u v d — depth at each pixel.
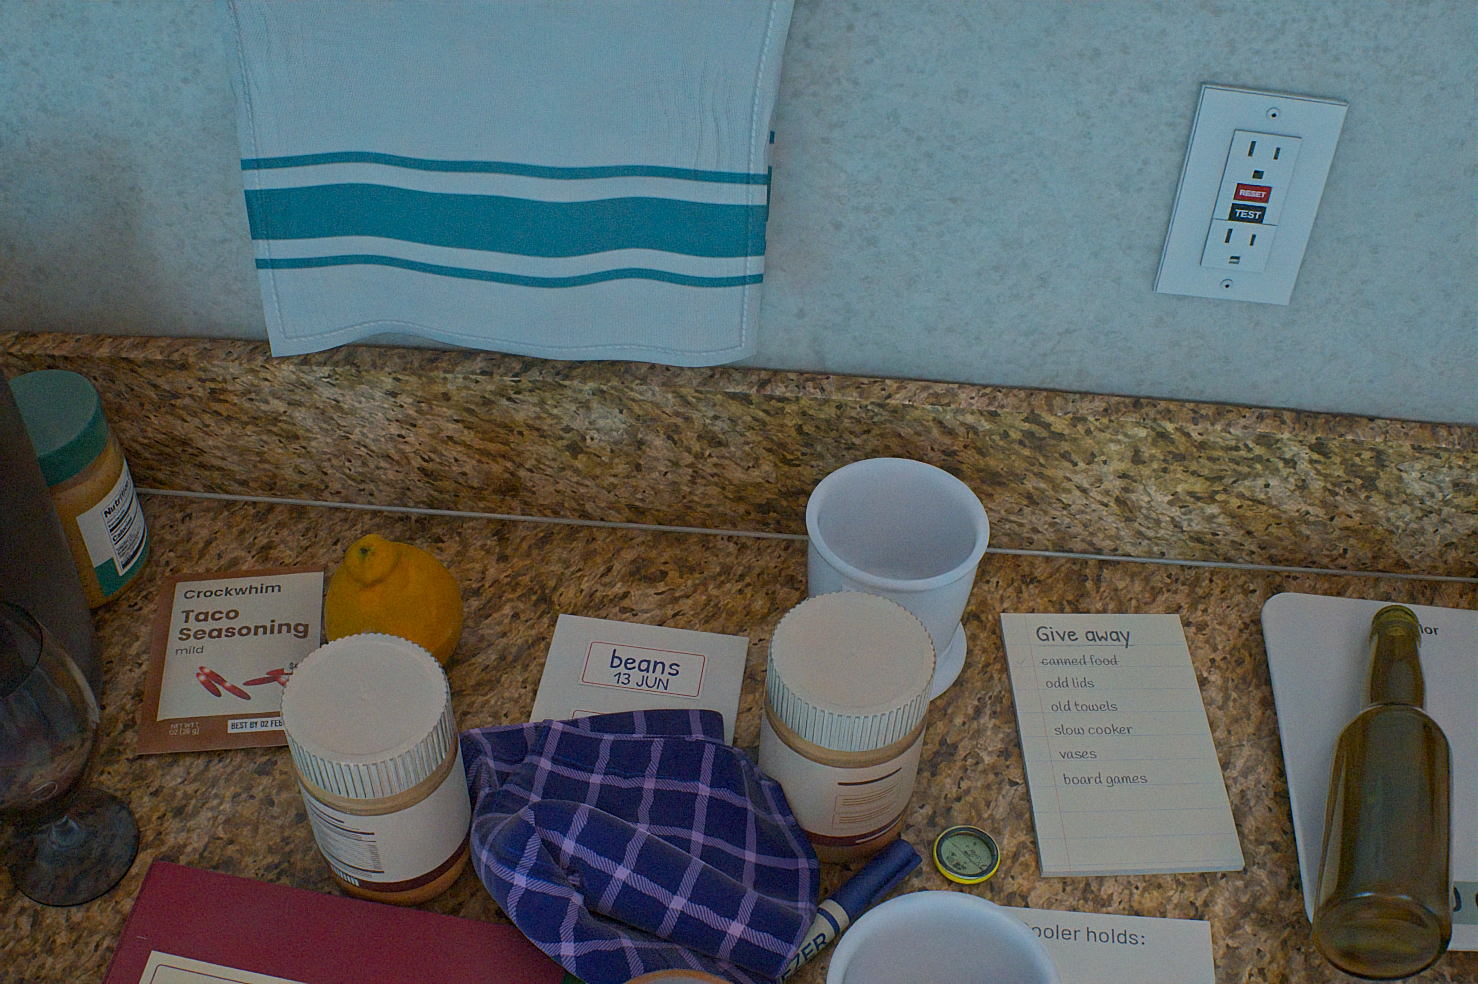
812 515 0.702
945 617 0.701
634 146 0.597
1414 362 0.735
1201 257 0.697
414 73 0.577
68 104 0.675
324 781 0.570
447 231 0.627
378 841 0.591
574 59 0.570
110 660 0.733
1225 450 0.757
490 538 0.810
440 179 0.610
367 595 0.690
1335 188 0.668
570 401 0.762
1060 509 0.793
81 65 0.660
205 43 0.651
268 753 0.697
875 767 0.608
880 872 0.647
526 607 0.774
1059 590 0.797
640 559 0.803
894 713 0.590
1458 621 0.763
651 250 0.636
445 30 0.563
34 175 0.704
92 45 0.652
